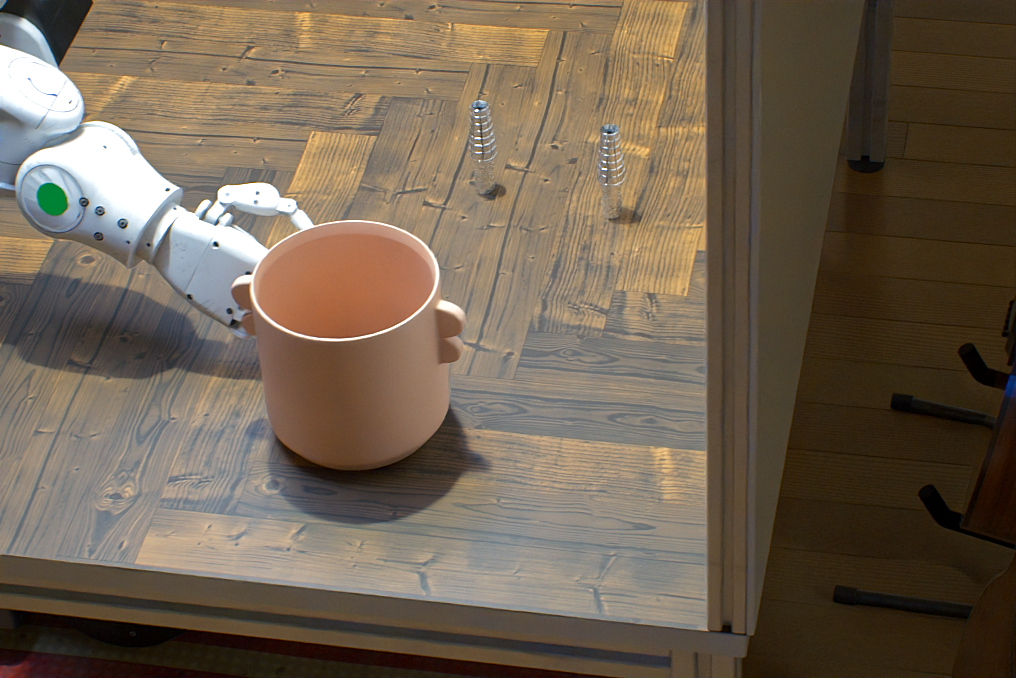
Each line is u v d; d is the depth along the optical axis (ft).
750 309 6.201
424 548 7.165
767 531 6.995
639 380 7.619
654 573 7.059
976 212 11.901
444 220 8.196
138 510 7.322
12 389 7.712
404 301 7.512
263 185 7.576
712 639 6.915
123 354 7.803
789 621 10.145
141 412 7.614
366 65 8.816
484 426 7.507
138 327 7.889
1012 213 11.884
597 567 7.085
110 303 7.976
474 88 8.694
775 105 6.163
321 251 7.435
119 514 7.313
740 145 5.911
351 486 7.353
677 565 7.077
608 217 8.156
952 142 12.283
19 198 7.545
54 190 7.494
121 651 10.160
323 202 8.289
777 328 6.746
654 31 8.885
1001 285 11.527
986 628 8.721
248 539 7.220
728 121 5.904
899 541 10.428
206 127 8.603
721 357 6.312
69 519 7.308
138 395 7.668
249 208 7.568
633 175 8.318
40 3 9.143
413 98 8.669
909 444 10.826
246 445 7.494
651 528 7.182
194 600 7.244
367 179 8.364
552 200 8.245
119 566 7.167
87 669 10.100
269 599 7.135
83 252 8.160
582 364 7.681
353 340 7.033
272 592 7.116
